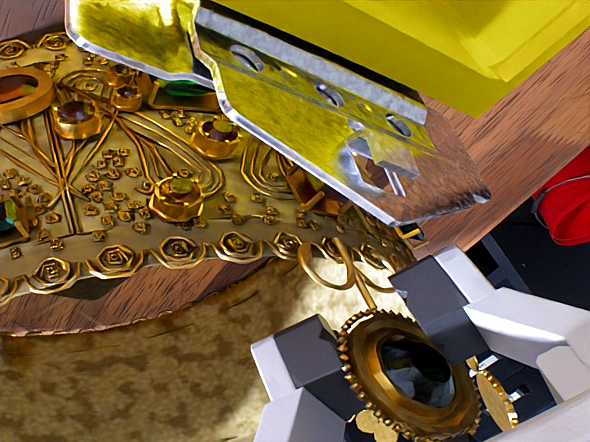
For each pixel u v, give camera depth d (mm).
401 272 131
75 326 310
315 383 123
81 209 139
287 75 118
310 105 110
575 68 258
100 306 302
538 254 2106
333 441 127
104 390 294
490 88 149
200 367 301
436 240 344
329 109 114
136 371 303
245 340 301
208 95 171
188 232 139
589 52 251
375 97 135
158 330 315
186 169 151
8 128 153
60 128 149
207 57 102
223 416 286
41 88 155
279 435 116
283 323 294
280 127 99
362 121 122
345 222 163
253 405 285
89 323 312
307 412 121
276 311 298
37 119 156
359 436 2441
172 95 166
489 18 154
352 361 124
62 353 301
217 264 301
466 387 136
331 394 126
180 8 114
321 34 122
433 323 120
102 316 310
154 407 292
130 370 303
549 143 299
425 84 142
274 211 151
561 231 1889
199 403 292
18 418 269
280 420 118
